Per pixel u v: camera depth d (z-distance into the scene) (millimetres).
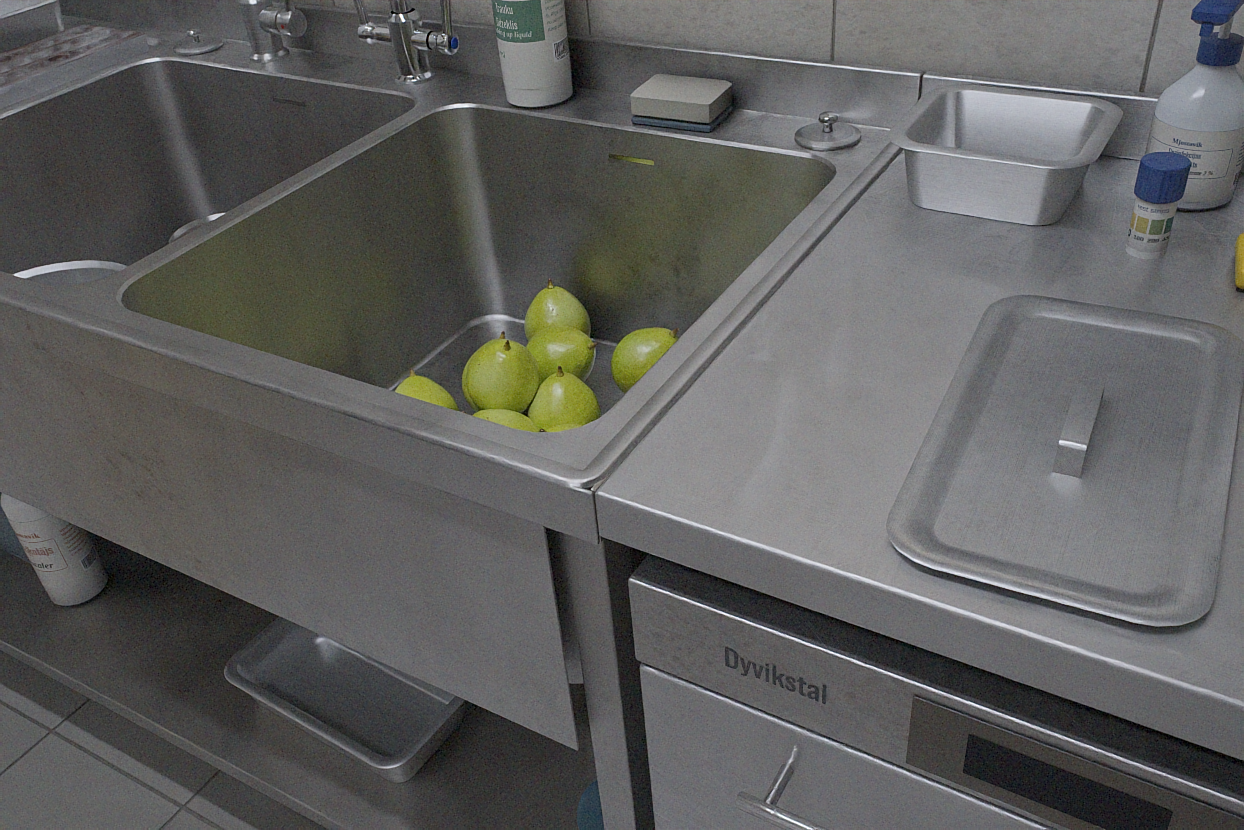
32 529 1611
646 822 1007
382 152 1268
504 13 1235
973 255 939
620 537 738
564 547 815
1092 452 716
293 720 1467
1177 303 855
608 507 728
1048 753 640
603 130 1249
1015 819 690
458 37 1363
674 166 1225
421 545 883
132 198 1596
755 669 740
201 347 918
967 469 712
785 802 806
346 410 827
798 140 1152
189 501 1052
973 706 655
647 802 997
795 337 859
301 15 1474
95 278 1467
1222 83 918
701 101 1182
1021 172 944
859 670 688
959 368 794
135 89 1565
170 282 1064
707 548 699
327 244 1226
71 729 1772
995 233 967
